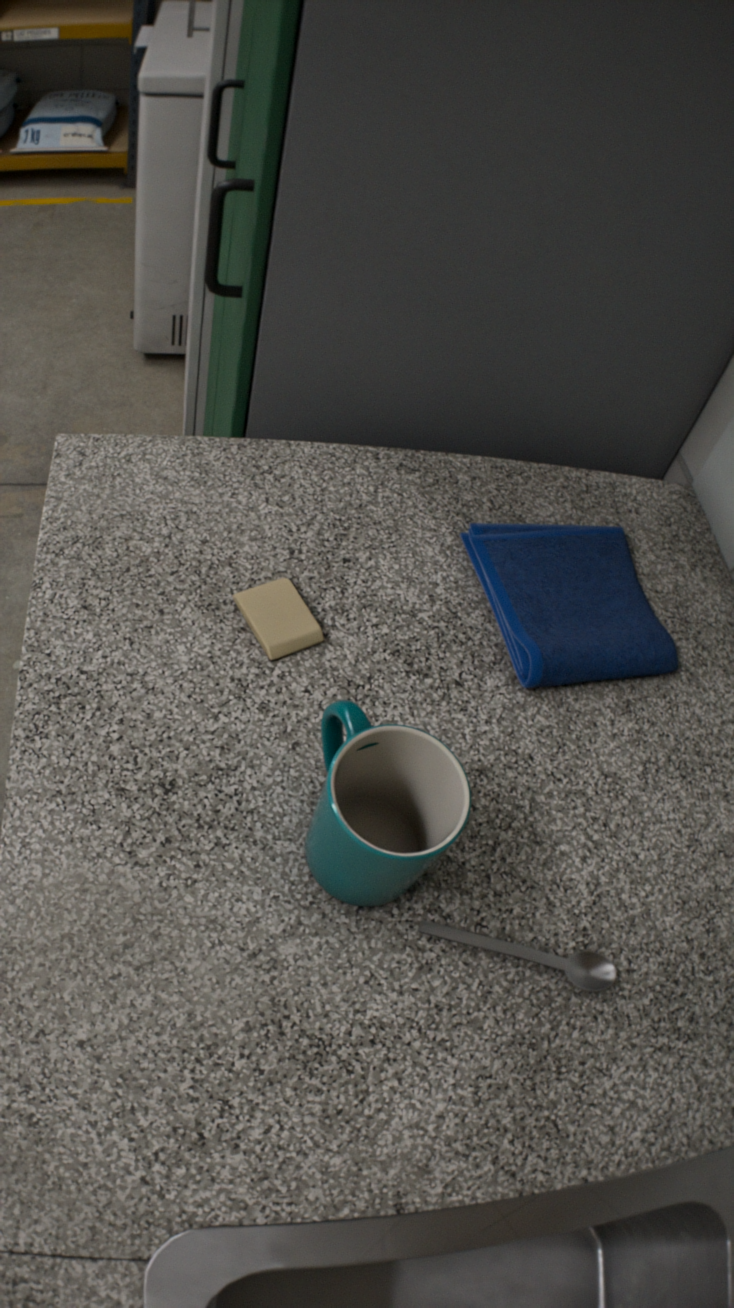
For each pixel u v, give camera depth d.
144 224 1.770
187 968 0.482
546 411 0.755
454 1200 0.417
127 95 2.887
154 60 1.477
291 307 0.659
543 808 0.557
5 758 1.529
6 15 2.222
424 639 0.621
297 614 0.610
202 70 1.447
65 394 2.061
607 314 0.650
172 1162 0.420
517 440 0.790
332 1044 0.465
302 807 0.543
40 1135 0.420
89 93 2.688
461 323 0.670
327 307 0.659
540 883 0.528
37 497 1.866
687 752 0.591
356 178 0.551
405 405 0.754
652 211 0.552
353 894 0.490
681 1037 0.475
